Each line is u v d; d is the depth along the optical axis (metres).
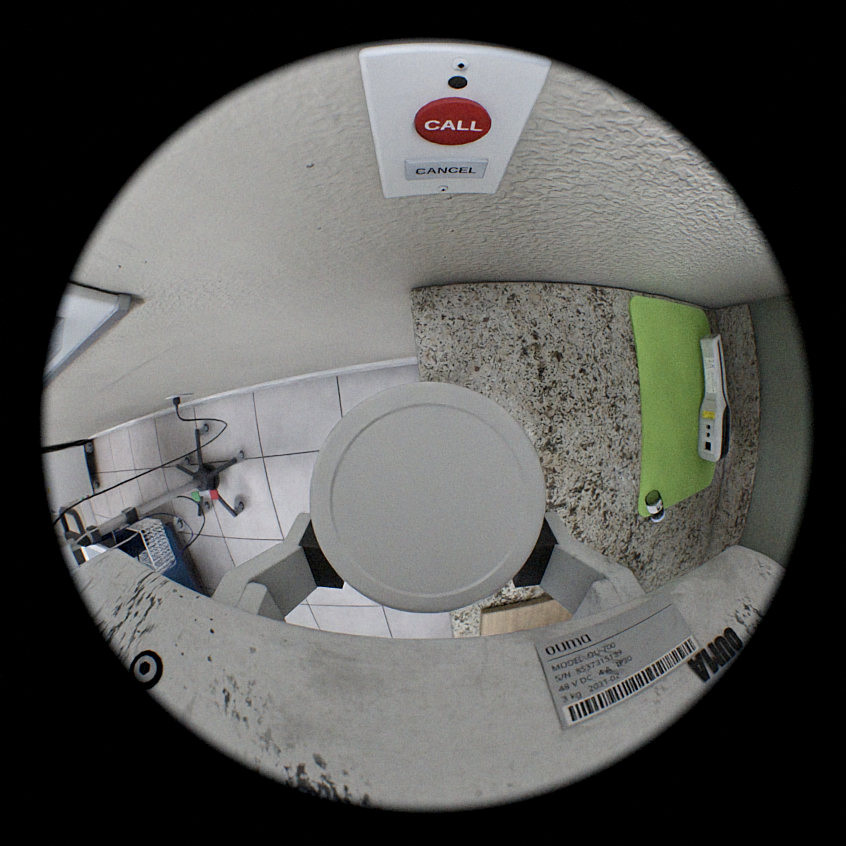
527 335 0.341
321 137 0.077
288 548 0.069
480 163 0.108
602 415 0.355
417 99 0.058
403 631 1.391
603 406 0.354
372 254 0.236
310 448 1.266
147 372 0.372
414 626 1.387
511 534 0.064
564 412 0.353
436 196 0.154
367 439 0.066
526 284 0.334
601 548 0.378
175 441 1.240
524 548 0.064
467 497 0.065
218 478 1.184
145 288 0.135
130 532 0.577
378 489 0.064
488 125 0.074
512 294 0.335
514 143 0.089
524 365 0.345
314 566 0.074
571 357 0.346
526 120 0.069
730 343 0.319
